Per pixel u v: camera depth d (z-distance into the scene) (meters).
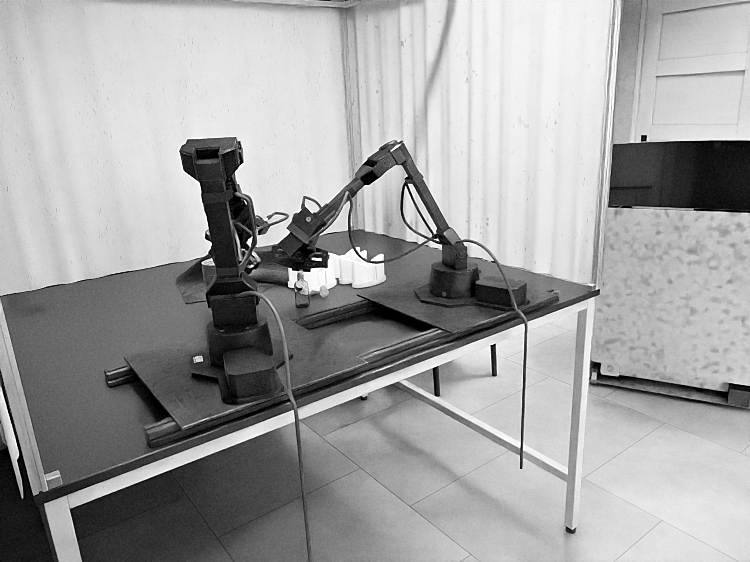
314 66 2.338
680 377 2.733
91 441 0.992
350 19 2.344
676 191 2.441
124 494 2.195
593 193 1.625
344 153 2.506
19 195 1.822
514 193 1.849
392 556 1.834
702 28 3.739
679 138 3.986
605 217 1.601
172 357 1.230
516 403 2.720
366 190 2.495
